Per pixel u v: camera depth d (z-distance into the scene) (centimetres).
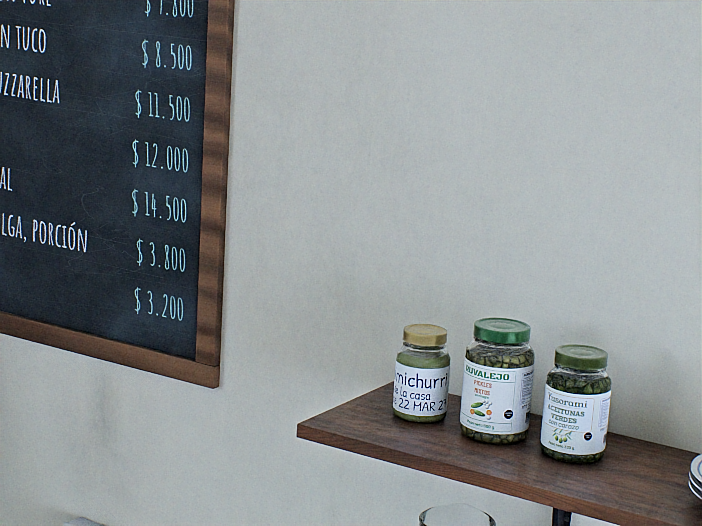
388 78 198.7
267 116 210.0
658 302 183.5
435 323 200.8
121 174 225.0
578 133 185.6
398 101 198.4
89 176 228.4
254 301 216.4
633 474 175.1
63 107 229.0
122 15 220.1
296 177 209.1
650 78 179.5
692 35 176.0
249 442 221.0
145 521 234.6
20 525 249.8
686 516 163.4
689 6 175.6
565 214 188.2
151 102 219.7
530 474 173.1
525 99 188.6
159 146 220.3
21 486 248.2
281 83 207.9
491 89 190.9
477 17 190.4
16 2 230.7
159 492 232.1
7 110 235.4
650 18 178.3
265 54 208.5
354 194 204.4
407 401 187.9
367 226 204.1
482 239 195.0
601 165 184.6
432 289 200.2
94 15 222.9
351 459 211.7
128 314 228.7
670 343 183.5
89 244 230.7
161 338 225.9
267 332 216.0
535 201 190.1
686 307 181.7
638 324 185.3
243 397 220.3
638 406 187.1
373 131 201.2
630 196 183.2
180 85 216.4
